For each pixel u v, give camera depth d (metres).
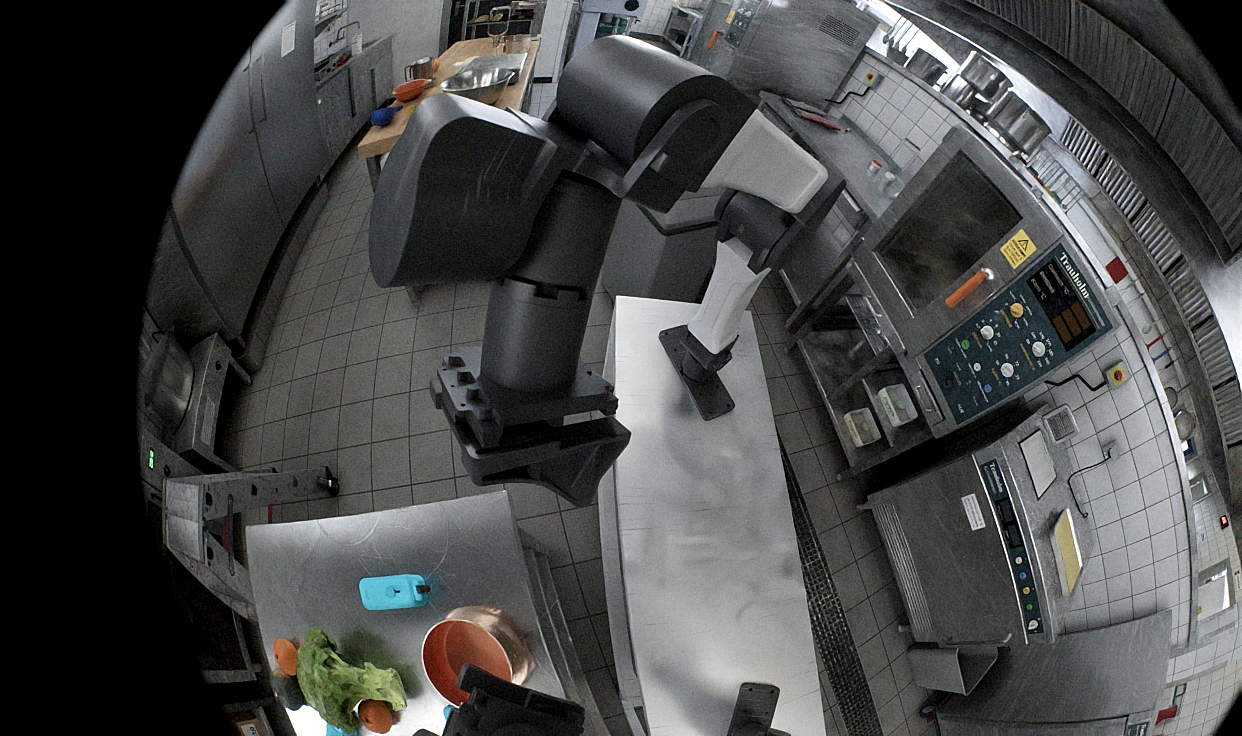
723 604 0.534
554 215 0.136
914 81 1.454
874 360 1.440
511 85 0.907
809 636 0.553
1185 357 1.634
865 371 1.494
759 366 0.771
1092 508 1.112
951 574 1.153
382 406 1.084
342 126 1.095
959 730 0.996
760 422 0.711
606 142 0.125
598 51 0.105
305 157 0.741
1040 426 1.175
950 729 1.043
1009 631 0.891
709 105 0.112
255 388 0.712
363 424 1.015
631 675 0.949
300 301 0.983
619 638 0.996
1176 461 0.683
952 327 1.037
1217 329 0.745
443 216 0.082
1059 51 0.578
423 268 0.089
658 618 0.490
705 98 0.116
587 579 1.171
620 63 0.103
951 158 0.868
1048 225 0.661
